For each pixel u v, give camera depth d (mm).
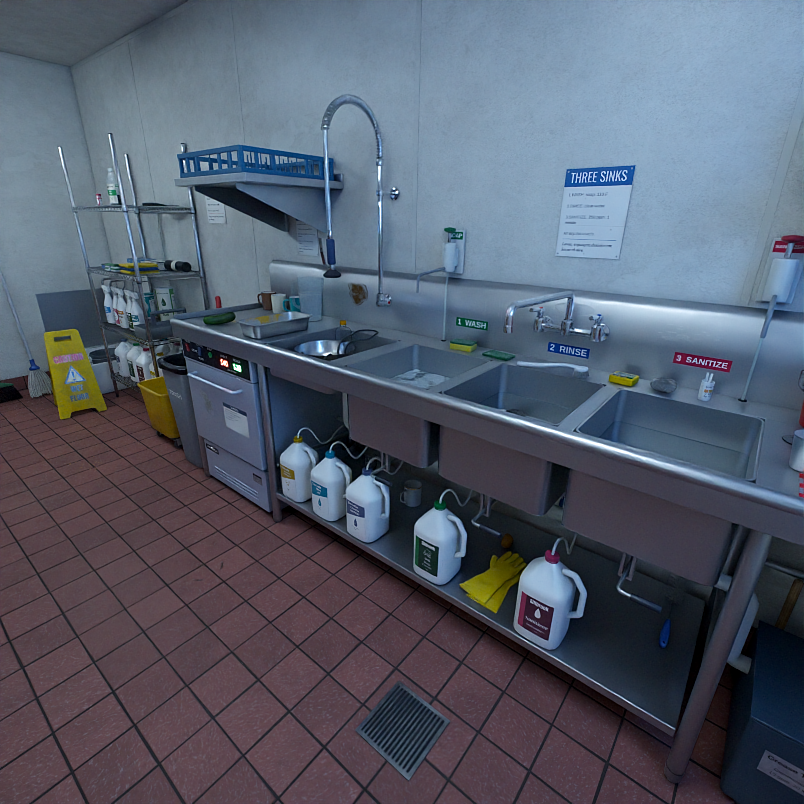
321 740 1291
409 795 1169
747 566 938
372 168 2015
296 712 1363
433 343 1900
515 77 1536
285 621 1671
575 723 1343
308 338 2041
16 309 3710
